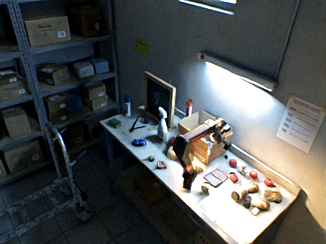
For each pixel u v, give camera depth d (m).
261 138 1.792
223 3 1.748
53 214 2.292
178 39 2.094
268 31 1.501
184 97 2.279
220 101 1.969
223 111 1.979
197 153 1.950
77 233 2.422
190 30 1.962
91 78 2.887
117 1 2.577
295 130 1.576
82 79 2.859
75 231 2.438
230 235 1.462
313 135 1.500
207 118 2.092
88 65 2.885
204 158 1.906
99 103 3.149
